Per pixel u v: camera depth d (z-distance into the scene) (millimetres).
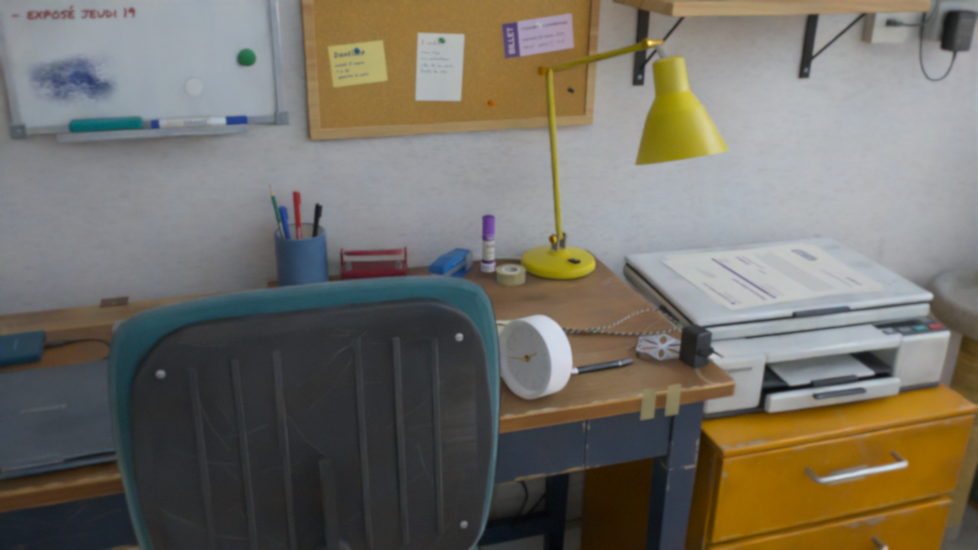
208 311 856
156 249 1390
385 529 962
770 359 1316
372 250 1365
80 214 1336
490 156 1499
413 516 968
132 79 1279
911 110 1726
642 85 1528
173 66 1289
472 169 1498
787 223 1739
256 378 872
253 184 1397
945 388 1435
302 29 1332
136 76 1279
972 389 1823
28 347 1190
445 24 1381
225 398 868
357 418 914
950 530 1949
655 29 1503
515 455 1132
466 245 1548
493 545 1813
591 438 1162
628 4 1403
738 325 1348
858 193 1763
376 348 901
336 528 912
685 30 1520
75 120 1255
